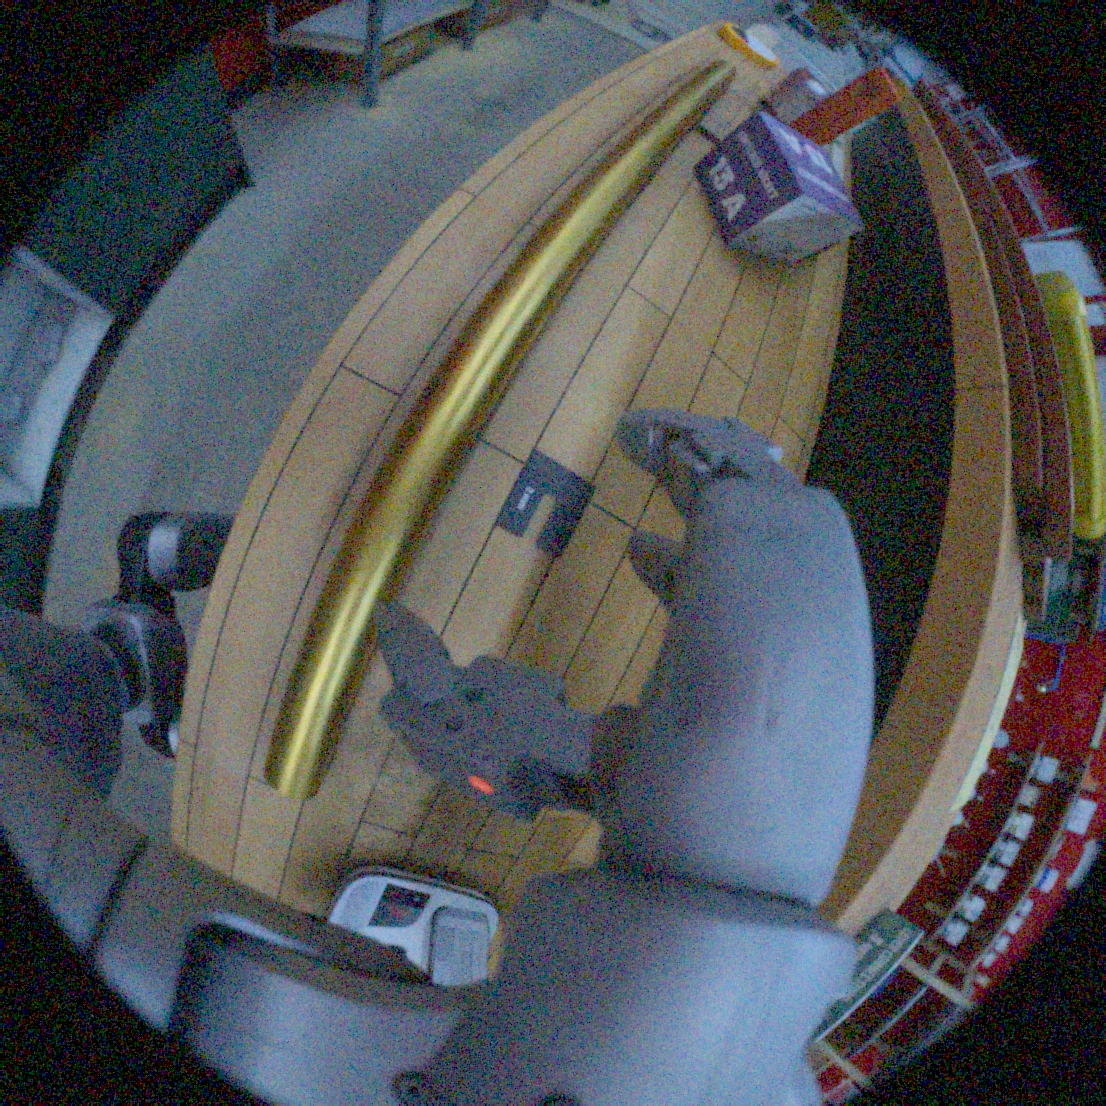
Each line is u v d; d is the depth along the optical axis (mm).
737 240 271
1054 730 791
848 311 334
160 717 282
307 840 213
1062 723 761
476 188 210
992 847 755
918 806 109
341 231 891
